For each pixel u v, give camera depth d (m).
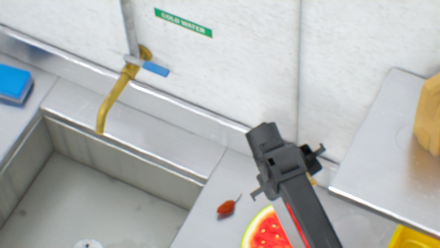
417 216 1.755
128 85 2.424
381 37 1.876
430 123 1.755
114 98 2.247
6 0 2.433
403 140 1.833
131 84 2.418
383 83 1.898
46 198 2.616
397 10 1.798
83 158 2.639
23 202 2.614
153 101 2.427
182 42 2.209
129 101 2.484
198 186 2.446
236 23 2.059
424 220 1.751
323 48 1.986
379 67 1.948
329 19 1.907
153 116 2.487
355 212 2.329
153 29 2.224
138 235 2.550
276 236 2.286
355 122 2.132
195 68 2.266
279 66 2.105
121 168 2.575
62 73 2.537
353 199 1.782
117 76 2.430
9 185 2.536
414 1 1.759
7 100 2.532
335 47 1.965
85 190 2.622
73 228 2.569
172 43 2.231
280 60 2.086
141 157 2.471
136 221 2.570
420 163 1.807
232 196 2.365
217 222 2.334
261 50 2.091
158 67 2.231
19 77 2.521
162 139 2.453
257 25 2.030
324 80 2.067
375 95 2.024
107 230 2.561
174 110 2.412
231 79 2.231
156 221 2.567
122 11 2.144
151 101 2.432
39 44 2.489
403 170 1.802
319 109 2.158
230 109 2.331
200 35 2.155
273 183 1.946
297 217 1.885
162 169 2.467
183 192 2.512
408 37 1.840
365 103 2.062
